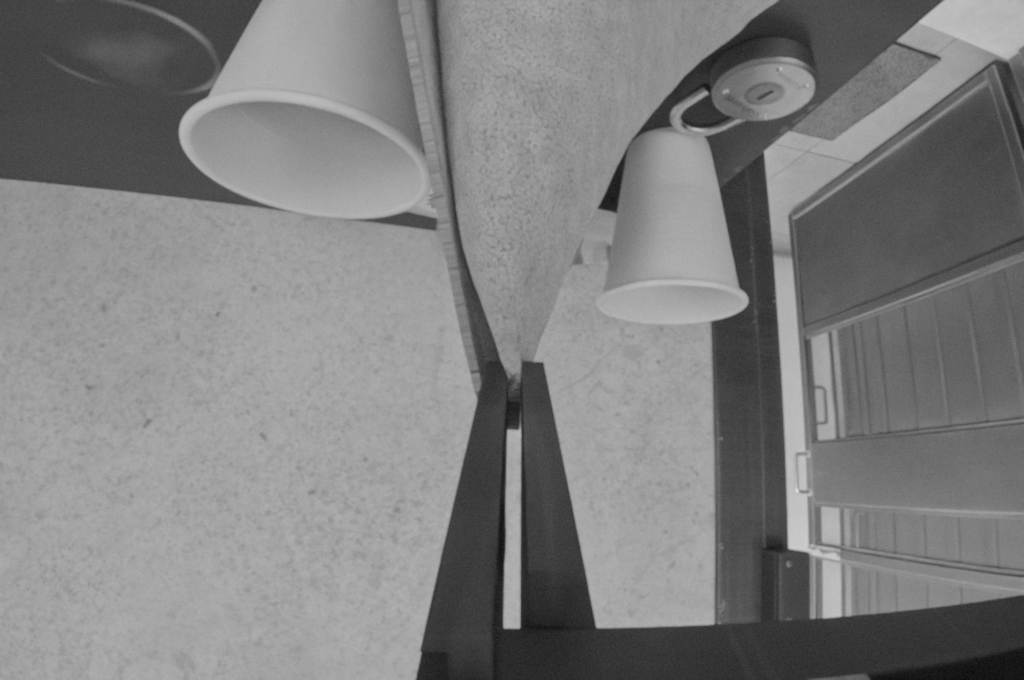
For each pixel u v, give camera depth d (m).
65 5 0.241
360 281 0.472
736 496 0.489
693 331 0.530
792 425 2.252
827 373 1.771
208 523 0.396
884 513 1.448
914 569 1.297
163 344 0.423
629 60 0.138
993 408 1.168
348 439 0.435
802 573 0.455
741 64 0.253
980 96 1.256
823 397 1.776
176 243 0.446
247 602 0.387
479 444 0.071
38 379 0.394
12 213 0.421
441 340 0.474
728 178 0.380
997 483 1.116
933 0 0.217
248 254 0.457
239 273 0.452
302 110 0.226
